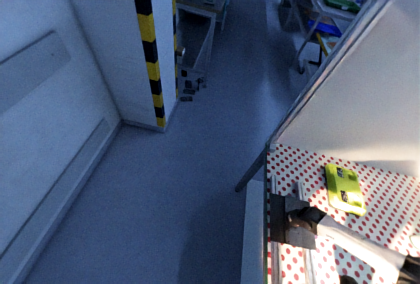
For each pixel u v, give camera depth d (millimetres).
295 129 880
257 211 1277
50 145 1019
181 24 2767
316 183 886
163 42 1242
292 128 878
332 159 996
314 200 830
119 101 1535
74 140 1193
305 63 2782
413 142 813
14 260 936
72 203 1307
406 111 690
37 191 1002
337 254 710
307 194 842
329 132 856
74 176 1242
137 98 1468
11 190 860
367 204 867
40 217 1038
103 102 1409
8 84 736
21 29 755
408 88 616
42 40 831
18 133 835
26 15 761
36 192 997
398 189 954
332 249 717
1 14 680
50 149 1025
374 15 451
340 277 662
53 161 1064
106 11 954
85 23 1026
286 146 993
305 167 932
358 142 877
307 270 637
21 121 836
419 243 761
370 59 562
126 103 1542
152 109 1552
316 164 956
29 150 904
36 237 1041
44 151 990
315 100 722
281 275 610
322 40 2359
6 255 888
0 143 771
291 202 754
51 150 1033
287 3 4890
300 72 2967
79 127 1212
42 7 817
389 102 672
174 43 1476
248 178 1313
